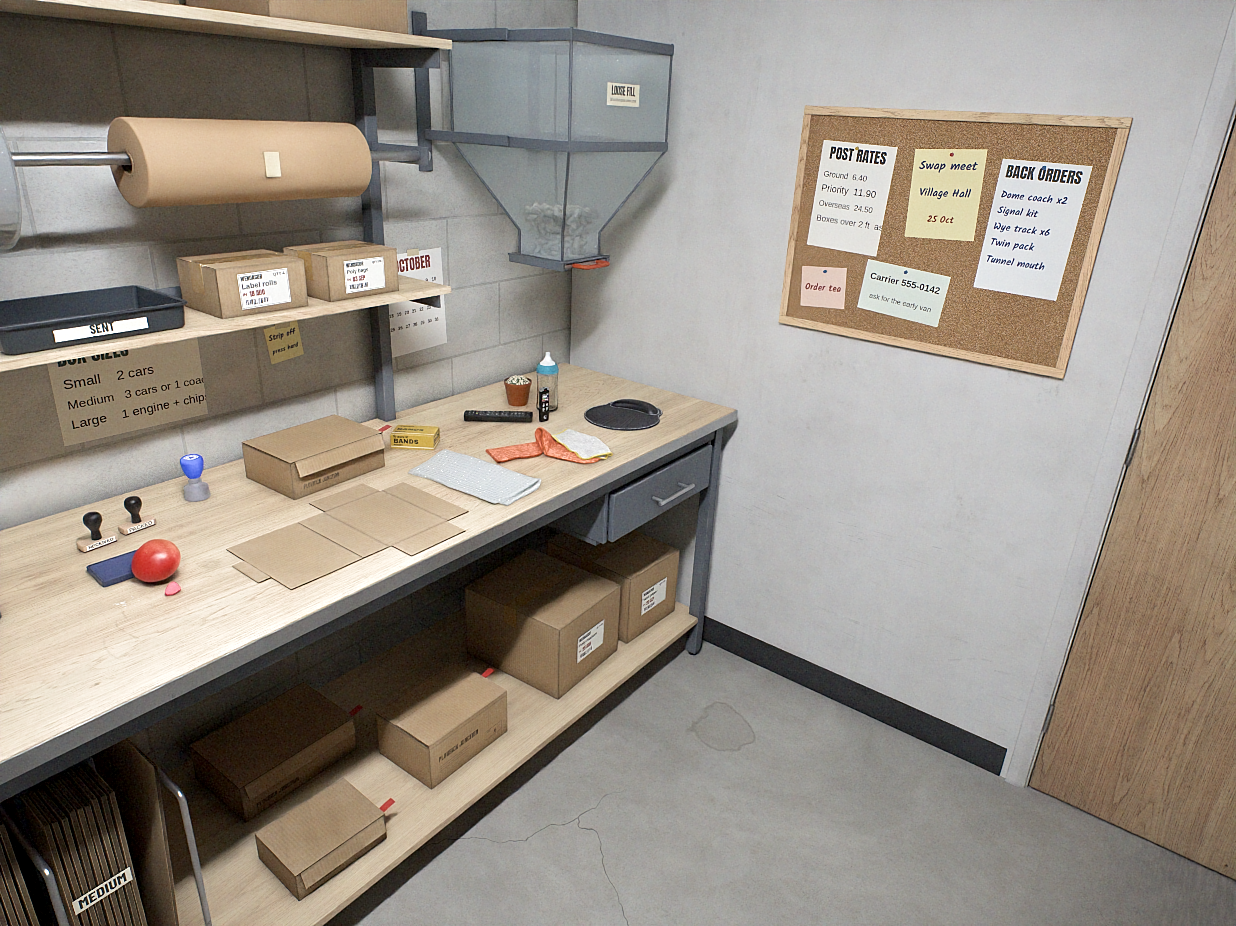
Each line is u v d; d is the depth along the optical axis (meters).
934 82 1.961
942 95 1.958
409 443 2.087
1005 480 2.124
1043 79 1.826
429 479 1.932
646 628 2.676
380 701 2.304
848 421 2.344
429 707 2.088
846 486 2.407
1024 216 1.916
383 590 1.528
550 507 1.874
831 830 2.158
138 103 1.625
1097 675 2.124
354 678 2.390
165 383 1.813
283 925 1.668
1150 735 2.086
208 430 1.923
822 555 2.523
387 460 2.023
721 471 2.665
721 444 2.635
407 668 2.444
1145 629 2.022
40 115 1.503
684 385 2.658
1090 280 1.881
